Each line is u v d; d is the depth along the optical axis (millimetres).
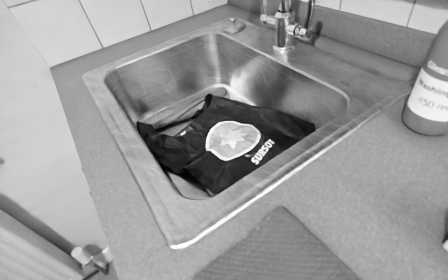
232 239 292
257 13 778
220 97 705
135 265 285
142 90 702
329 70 506
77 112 520
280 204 315
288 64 543
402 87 439
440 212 283
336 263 249
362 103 424
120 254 296
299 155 363
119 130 455
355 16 532
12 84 666
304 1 634
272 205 316
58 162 845
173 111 754
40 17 627
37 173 825
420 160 334
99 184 376
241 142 588
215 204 324
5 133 715
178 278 269
